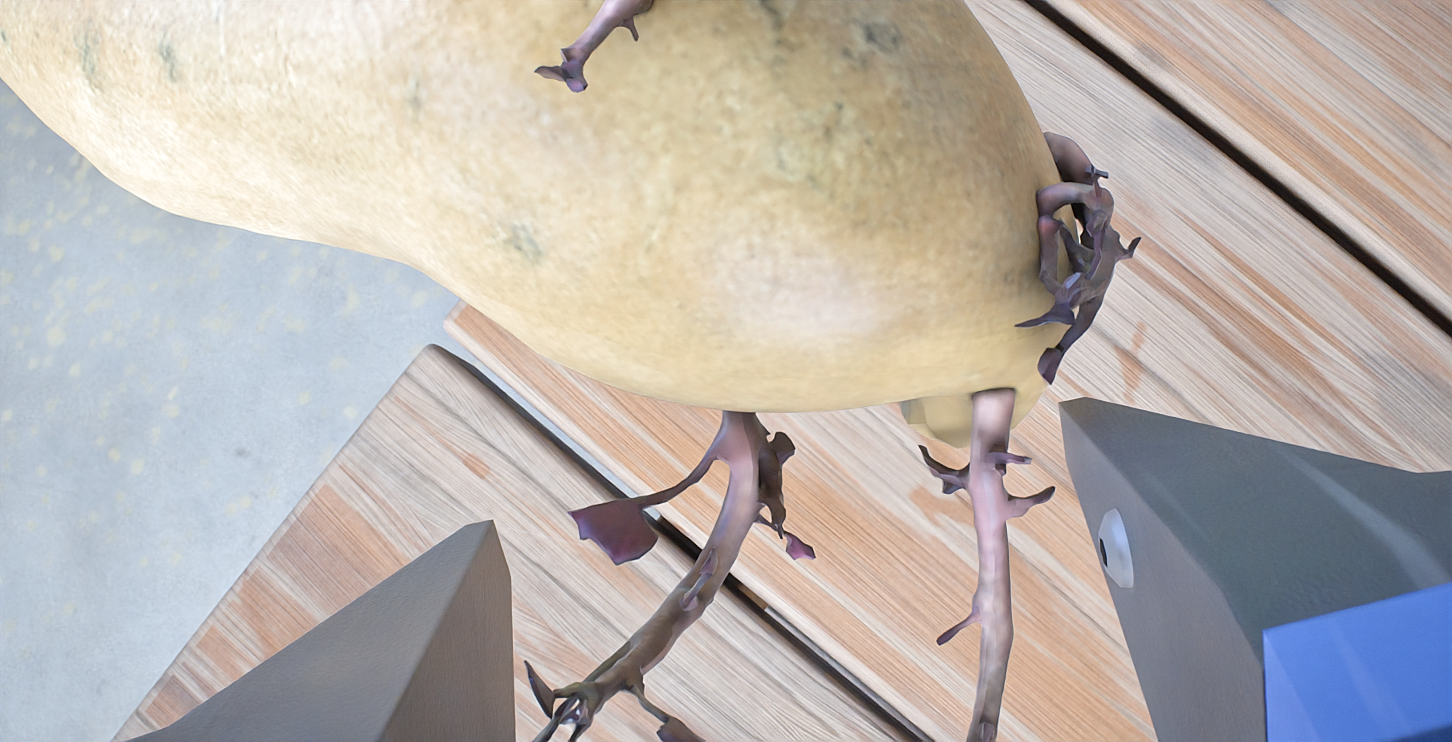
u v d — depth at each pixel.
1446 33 0.369
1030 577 0.362
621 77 0.134
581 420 0.377
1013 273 0.143
